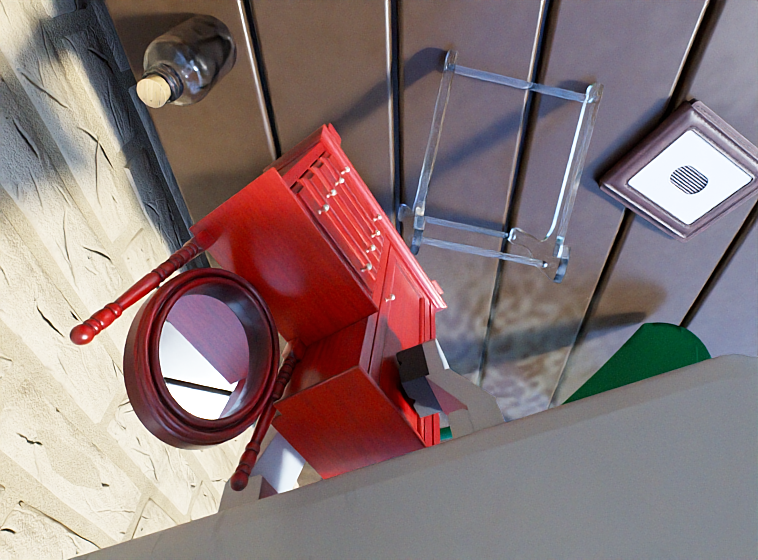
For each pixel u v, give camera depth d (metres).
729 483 0.071
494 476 0.089
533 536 0.077
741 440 0.075
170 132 0.351
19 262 0.304
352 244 0.159
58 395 0.341
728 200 0.339
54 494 0.336
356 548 0.089
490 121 0.325
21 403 0.307
